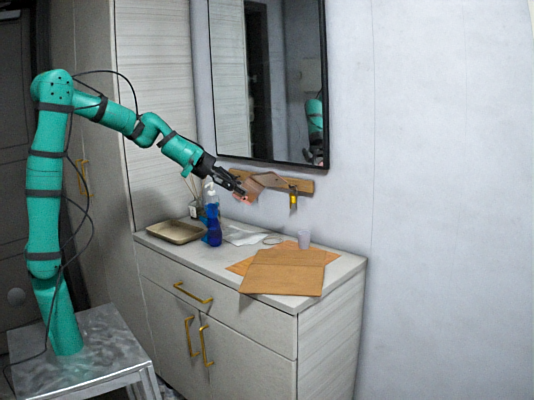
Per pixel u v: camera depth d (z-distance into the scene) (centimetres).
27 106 185.7
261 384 107.5
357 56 100.0
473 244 89.2
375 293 114.7
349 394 127.2
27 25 173.8
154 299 144.4
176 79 146.2
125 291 165.4
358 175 109.7
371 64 97.8
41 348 92.5
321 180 119.6
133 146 138.2
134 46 130.2
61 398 77.4
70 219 202.2
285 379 98.7
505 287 84.4
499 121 77.6
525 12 64.5
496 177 81.3
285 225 135.3
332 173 116.0
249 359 108.4
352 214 114.4
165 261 129.3
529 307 79.8
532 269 78.2
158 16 134.3
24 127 186.9
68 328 89.9
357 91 103.0
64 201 197.3
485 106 79.2
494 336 88.3
